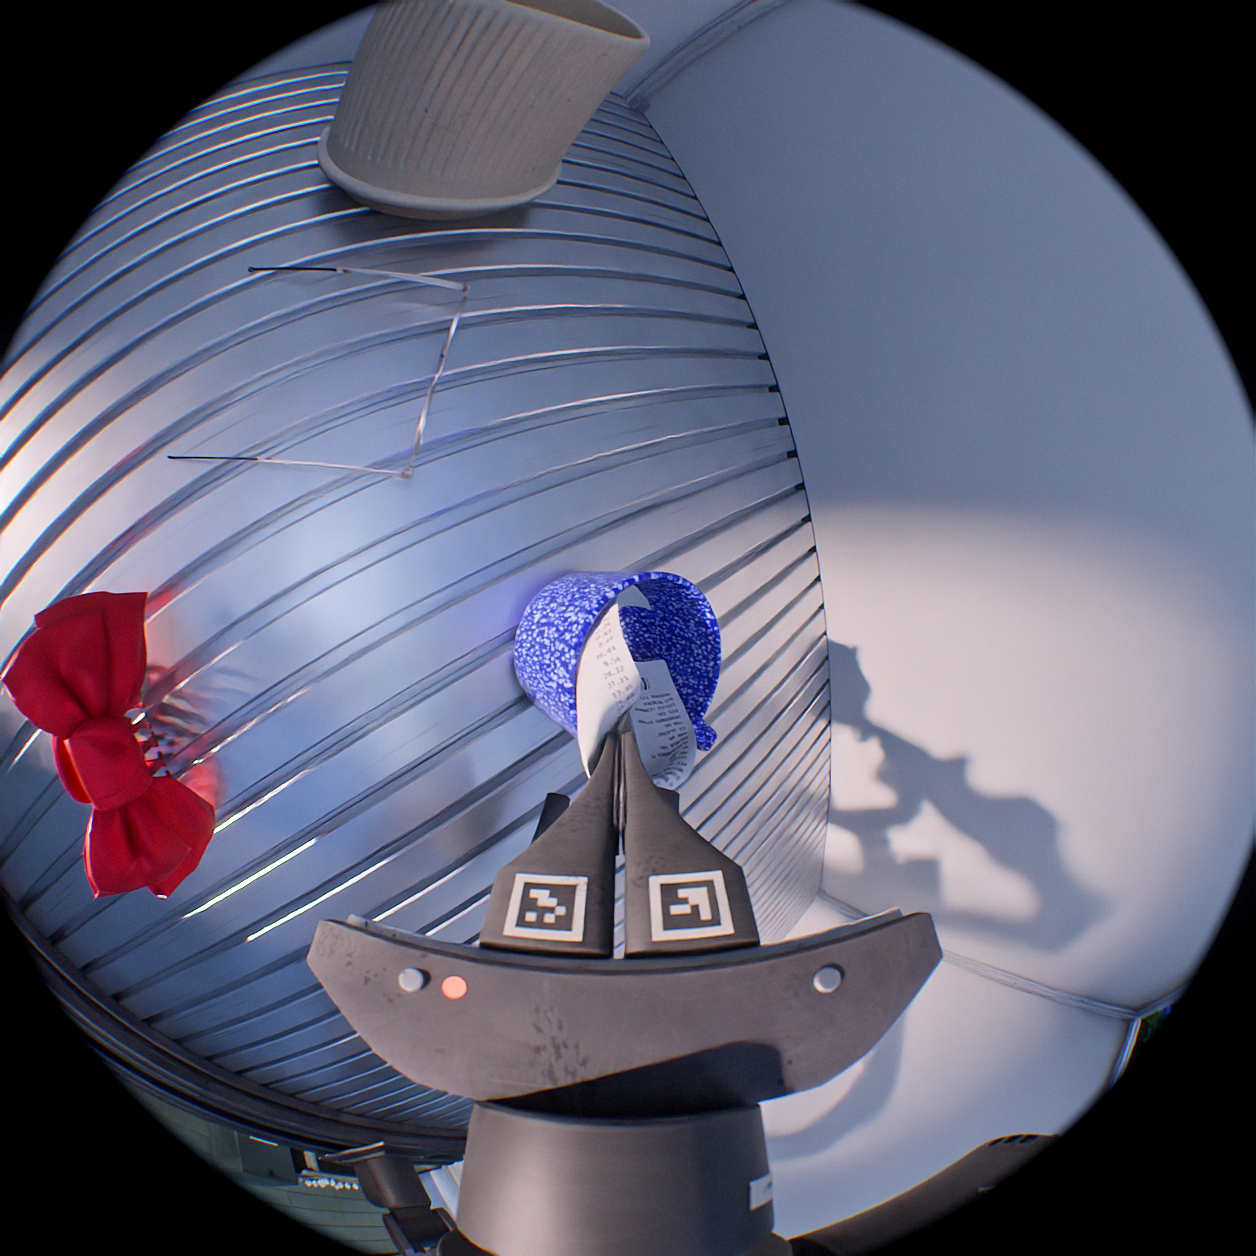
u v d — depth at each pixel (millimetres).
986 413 181
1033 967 217
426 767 188
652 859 88
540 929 68
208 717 111
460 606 187
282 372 112
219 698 115
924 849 412
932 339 182
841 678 443
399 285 134
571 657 146
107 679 56
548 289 179
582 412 222
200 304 64
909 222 124
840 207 154
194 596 104
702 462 272
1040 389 129
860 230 160
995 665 263
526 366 195
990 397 170
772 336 294
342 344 124
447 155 74
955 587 276
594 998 50
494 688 204
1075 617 174
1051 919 204
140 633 76
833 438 312
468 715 197
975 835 327
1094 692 166
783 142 129
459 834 199
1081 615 168
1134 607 115
